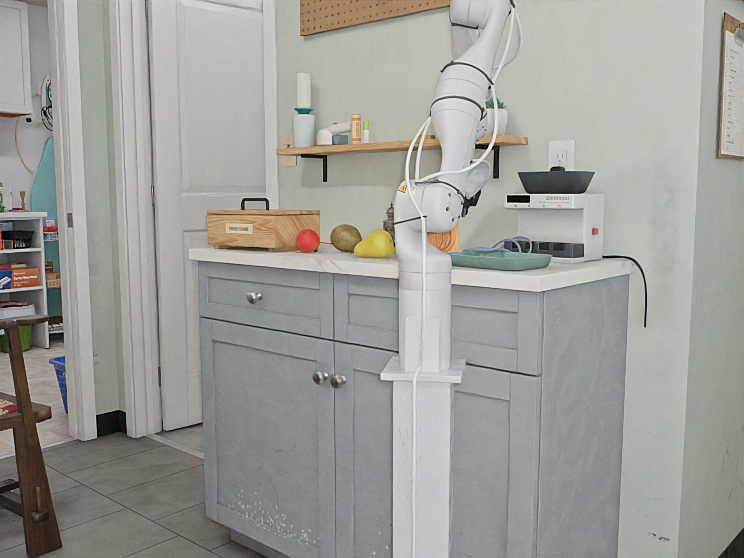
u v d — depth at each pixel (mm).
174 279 3268
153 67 3116
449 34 1971
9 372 4448
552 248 1636
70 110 3035
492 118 1798
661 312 1663
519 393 1443
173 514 2460
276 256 1850
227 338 2048
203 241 3358
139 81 3105
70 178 3071
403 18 2067
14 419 2082
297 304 1853
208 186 3353
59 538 2211
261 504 2025
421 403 1290
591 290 1559
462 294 1511
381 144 2001
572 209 1646
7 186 5379
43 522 2169
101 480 2754
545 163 1820
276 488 1975
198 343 3384
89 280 3169
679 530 1684
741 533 2093
